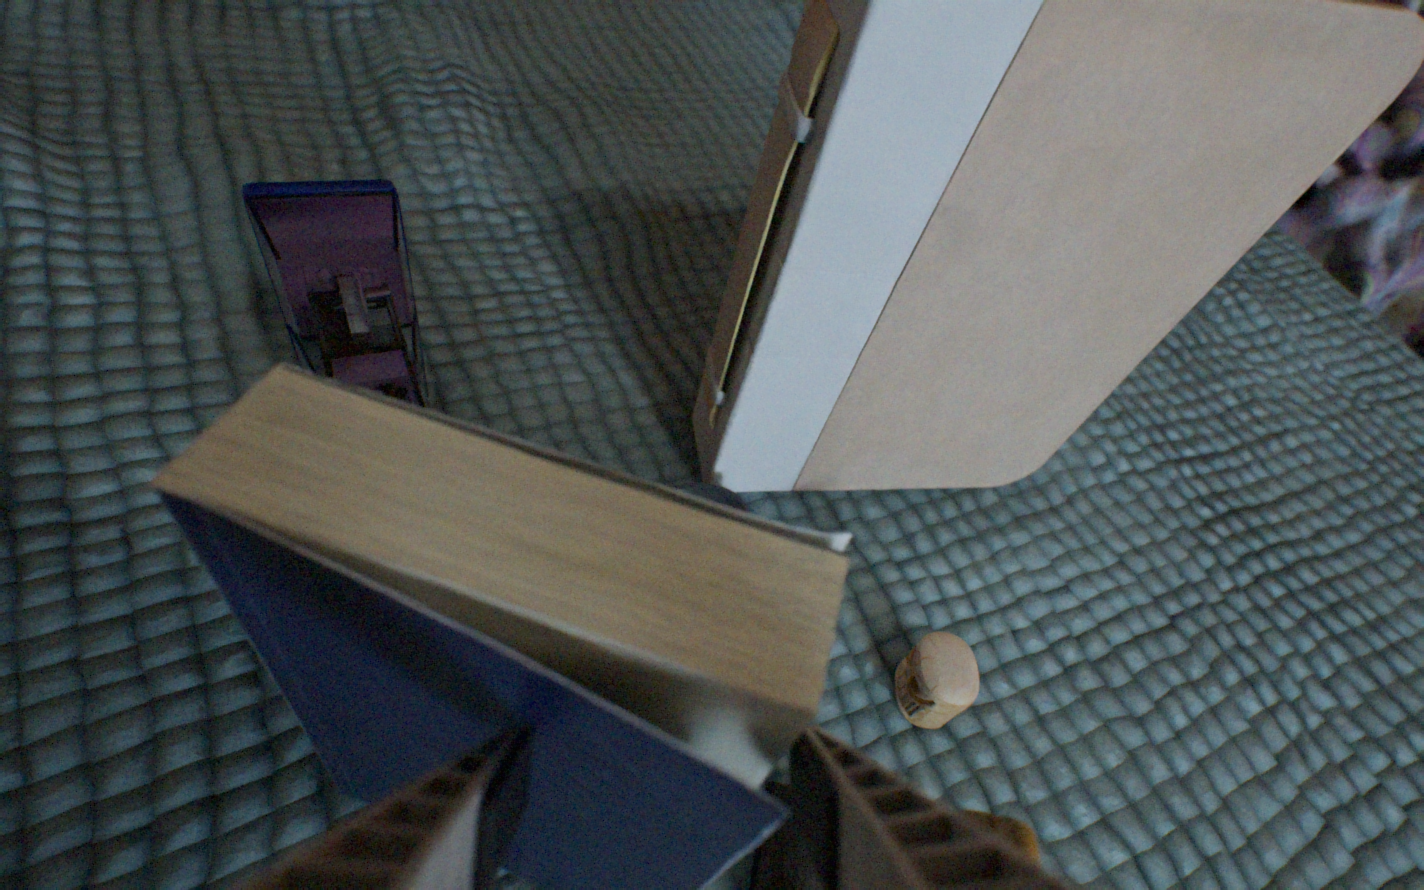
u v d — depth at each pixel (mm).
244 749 260
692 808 133
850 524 373
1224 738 347
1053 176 243
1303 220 763
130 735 257
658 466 368
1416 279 710
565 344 400
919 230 254
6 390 320
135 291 363
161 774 252
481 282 416
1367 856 329
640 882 192
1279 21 219
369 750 202
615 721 119
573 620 122
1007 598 368
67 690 262
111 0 489
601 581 128
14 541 285
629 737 121
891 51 203
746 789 114
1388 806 347
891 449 355
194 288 371
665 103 577
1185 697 354
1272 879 313
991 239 260
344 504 126
